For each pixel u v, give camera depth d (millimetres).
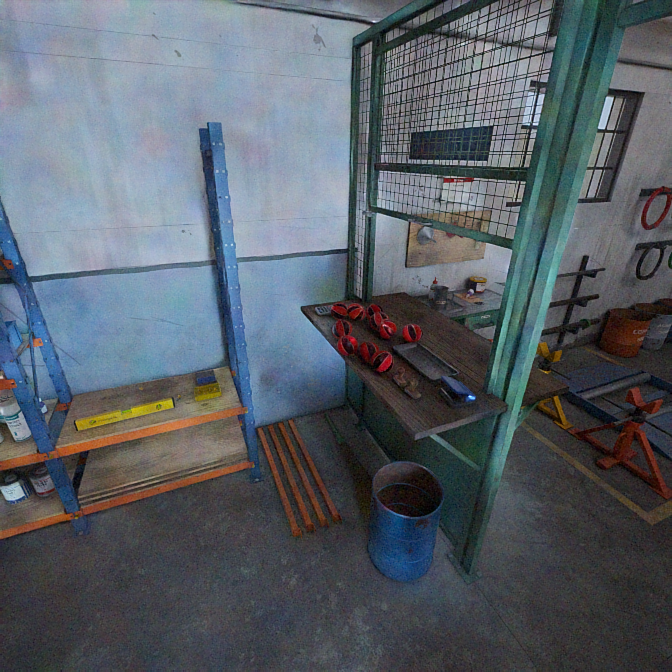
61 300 1889
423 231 2497
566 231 1064
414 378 1495
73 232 1793
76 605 1624
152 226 1914
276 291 2325
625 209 3307
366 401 2568
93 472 1999
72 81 1577
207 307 2196
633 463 2412
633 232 3484
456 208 2600
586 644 1511
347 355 1627
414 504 1913
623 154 3047
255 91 1850
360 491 2146
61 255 1811
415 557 1651
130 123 1710
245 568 1776
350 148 2140
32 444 1720
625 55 2634
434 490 1762
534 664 1451
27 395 1575
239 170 1966
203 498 2135
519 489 2214
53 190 1699
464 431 1628
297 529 1912
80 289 1902
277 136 1971
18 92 1527
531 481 2270
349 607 1627
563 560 1826
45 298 1858
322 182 2162
